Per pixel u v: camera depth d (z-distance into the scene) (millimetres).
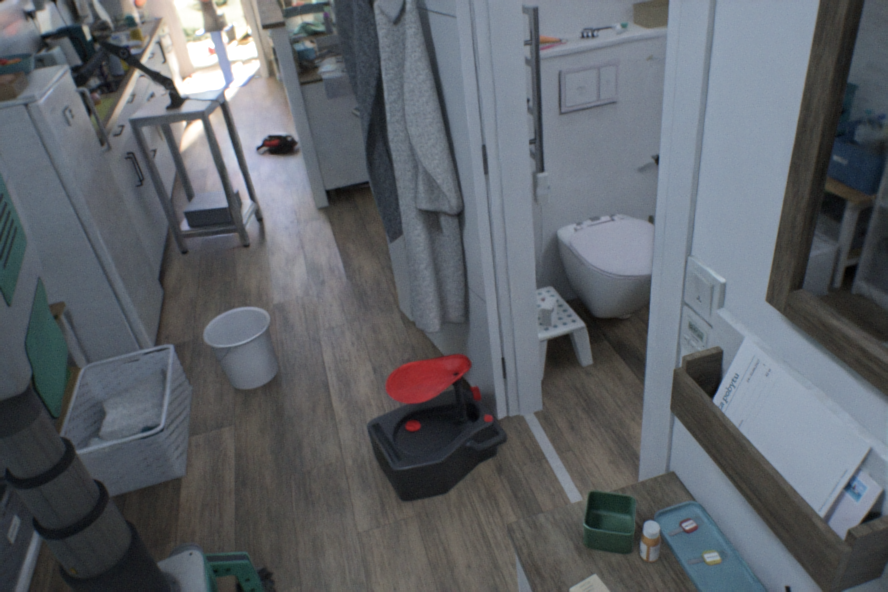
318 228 4045
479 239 2061
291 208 4338
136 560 1441
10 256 1071
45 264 2730
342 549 2109
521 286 2194
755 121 781
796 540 758
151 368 2788
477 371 2508
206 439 2606
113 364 2730
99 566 1377
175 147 3950
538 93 1980
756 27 742
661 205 1020
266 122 5958
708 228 930
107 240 2805
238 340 2945
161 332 3286
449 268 2243
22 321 1063
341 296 3366
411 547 2085
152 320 3170
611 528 1115
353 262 3643
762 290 847
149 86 4711
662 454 1242
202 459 2517
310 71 4065
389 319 3145
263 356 2786
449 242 2136
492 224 2063
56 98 2623
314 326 3171
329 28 5056
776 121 748
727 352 930
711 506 1126
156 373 2748
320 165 4178
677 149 939
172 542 2210
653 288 1113
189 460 2521
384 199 2458
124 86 3887
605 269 2484
